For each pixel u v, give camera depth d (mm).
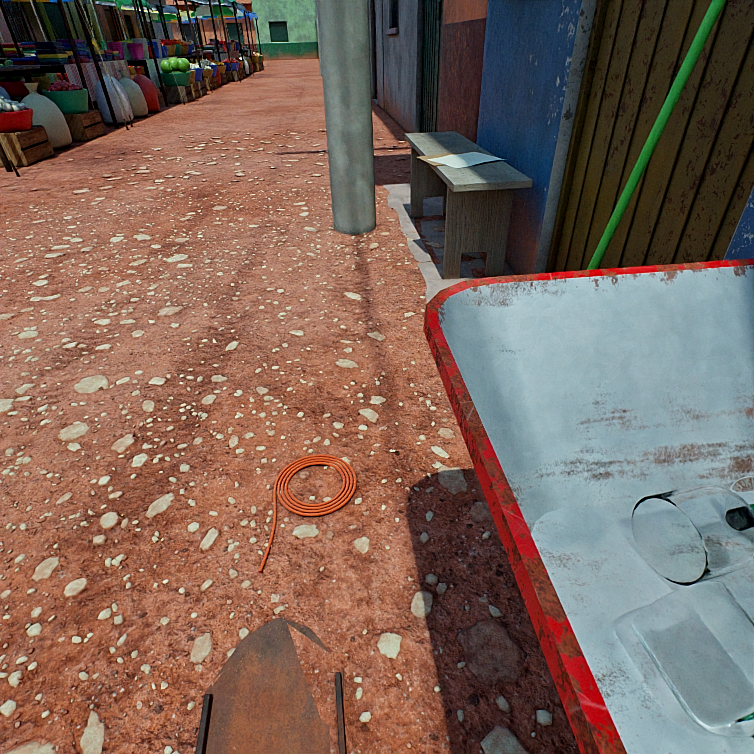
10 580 974
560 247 1874
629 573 556
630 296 668
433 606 904
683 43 1171
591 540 593
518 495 607
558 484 637
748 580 546
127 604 926
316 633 868
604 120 1518
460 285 649
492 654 827
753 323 675
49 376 1590
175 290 2123
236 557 1003
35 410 1441
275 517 1076
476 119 2553
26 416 1419
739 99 1027
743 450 657
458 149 2326
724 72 1060
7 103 4396
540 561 306
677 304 671
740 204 1043
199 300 2035
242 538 1043
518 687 789
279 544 1027
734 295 677
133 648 859
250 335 1771
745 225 950
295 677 806
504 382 641
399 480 1164
